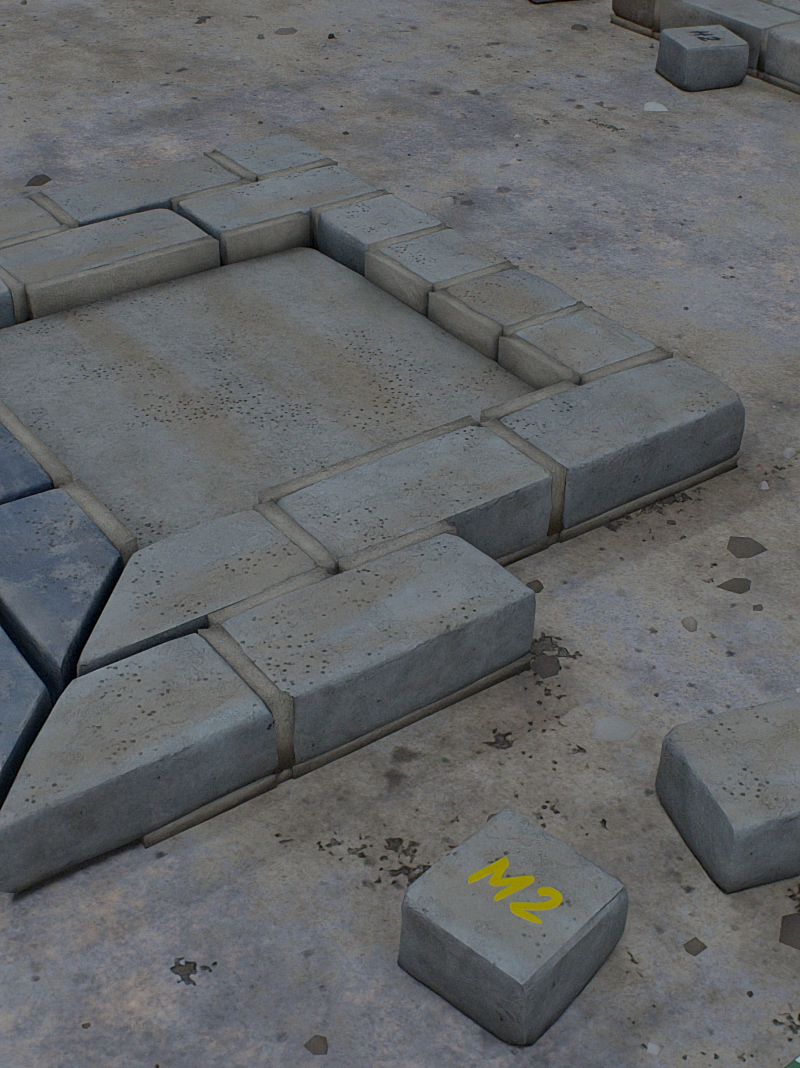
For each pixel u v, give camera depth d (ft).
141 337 4.970
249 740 3.385
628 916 3.224
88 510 3.995
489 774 3.566
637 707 3.761
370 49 7.831
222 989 3.059
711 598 4.121
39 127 6.891
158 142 6.754
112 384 4.720
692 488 4.555
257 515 3.979
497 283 5.097
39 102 7.154
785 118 7.101
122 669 3.476
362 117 7.032
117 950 3.135
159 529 4.095
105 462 4.360
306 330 5.021
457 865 3.053
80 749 3.261
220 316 5.094
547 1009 2.935
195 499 4.213
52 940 3.153
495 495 4.069
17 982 3.065
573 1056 2.940
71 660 3.571
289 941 3.160
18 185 6.349
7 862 3.132
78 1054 2.929
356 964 3.114
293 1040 2.963
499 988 2.874
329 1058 2.930
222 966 3.106
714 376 5.106
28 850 3.151
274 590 3.730
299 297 5.213
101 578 3.758
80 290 5.124
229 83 7.389
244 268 5.392
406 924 3.011
